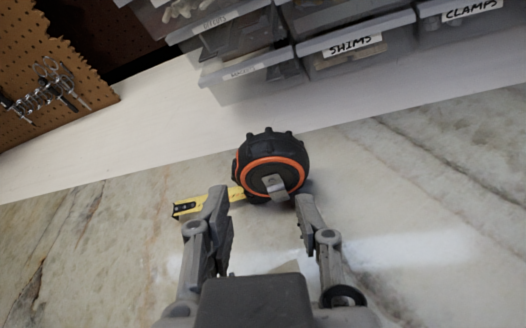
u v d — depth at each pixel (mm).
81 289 312
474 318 161
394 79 311
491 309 160
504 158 211
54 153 583
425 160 239
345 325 90
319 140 301
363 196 244
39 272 363
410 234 209
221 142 368
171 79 547
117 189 400
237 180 256
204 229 157
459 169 222
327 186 264
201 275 132
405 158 248
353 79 338
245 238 267
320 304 102
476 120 240
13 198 547
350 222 235
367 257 213
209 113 421
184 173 360
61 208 436
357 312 95
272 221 266
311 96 350
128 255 314
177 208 308
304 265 229
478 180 210
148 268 292
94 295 299
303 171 246
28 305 333
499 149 216
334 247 157
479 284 171
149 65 768
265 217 271
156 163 400
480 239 186
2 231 483
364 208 237
